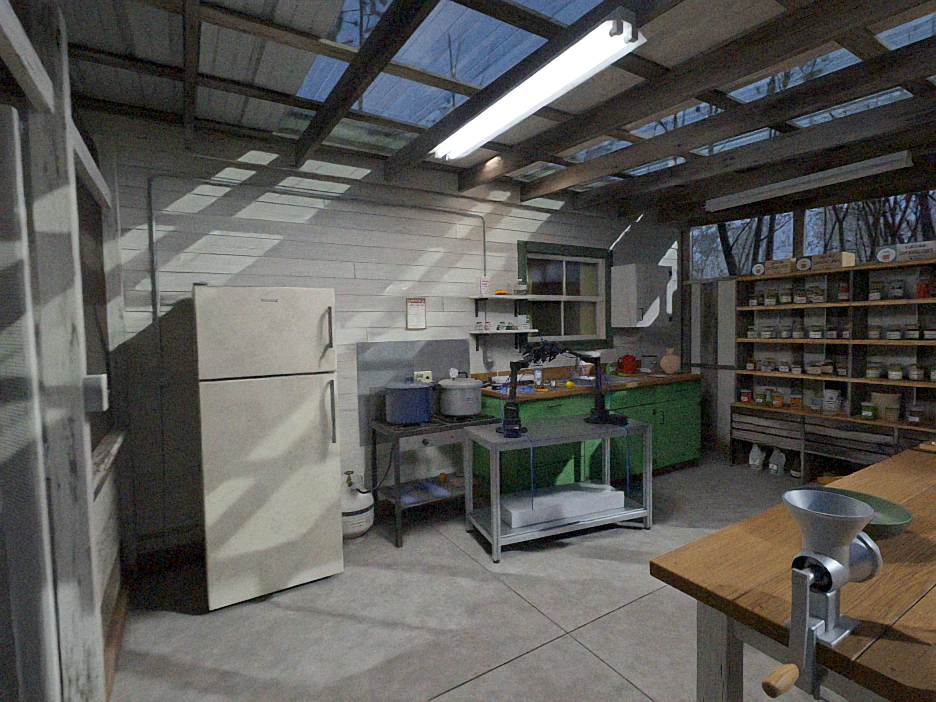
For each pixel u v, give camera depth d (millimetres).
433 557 2805
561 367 4270
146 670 1911
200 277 2778
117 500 2420
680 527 3150
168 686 1822
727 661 1002
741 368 4464
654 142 2809
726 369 4854
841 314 3984
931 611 838
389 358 3404
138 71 2063
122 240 2575
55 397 1425
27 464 1360
